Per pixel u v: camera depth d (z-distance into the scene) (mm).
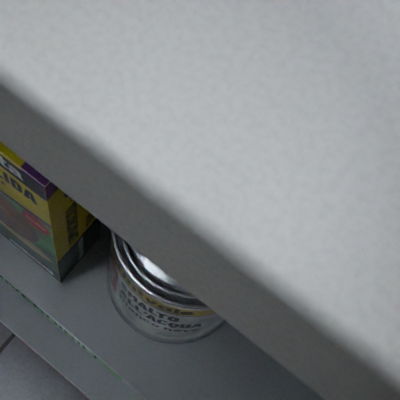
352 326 92
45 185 348
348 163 99
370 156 99
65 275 523
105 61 105
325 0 107
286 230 96
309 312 93
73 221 437
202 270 108
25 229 460
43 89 104
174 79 104
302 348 104
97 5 108
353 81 103
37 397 976
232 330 515
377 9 106
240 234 96
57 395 976
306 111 101
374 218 96
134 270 409
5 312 915
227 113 102
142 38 106
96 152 102
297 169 99
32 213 411
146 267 413
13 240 524
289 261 94
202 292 116
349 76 103
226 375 505
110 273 491
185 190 98
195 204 97
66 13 108
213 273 105
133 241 121
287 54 104
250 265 95
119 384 882
